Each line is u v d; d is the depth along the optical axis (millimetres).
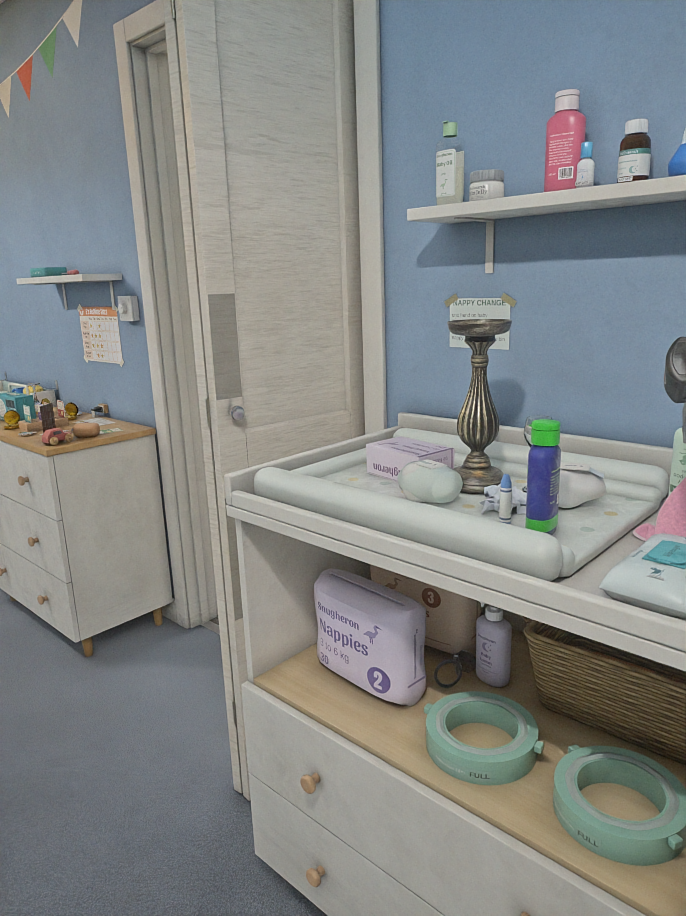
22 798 1723
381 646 1208
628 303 1205
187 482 2433
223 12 1296
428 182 1435
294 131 1446
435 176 1420
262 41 1361
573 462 1234
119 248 2336
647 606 786
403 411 1614
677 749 1059
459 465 1366
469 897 1016
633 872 879
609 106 1158
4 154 2797
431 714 1145
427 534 965
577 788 970
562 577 899
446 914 1060
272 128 1410
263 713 1305
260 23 1351
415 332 1541
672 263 1141
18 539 2473
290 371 1548
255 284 1447
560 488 1085
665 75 1090
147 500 2422
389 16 1416
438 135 1395
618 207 1182
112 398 2597
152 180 2162
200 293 1380
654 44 1092
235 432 1465
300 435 1586
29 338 3011
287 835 1339
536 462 945
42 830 1618
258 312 1464
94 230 2427
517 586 839
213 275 1366
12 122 2688
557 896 899
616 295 1216
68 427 2452
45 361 2945
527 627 1198
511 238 1332
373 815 1135
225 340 1410
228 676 1621
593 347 1265
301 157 1469
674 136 1100
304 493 1136
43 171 2597
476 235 1383
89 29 2184
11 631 2574
